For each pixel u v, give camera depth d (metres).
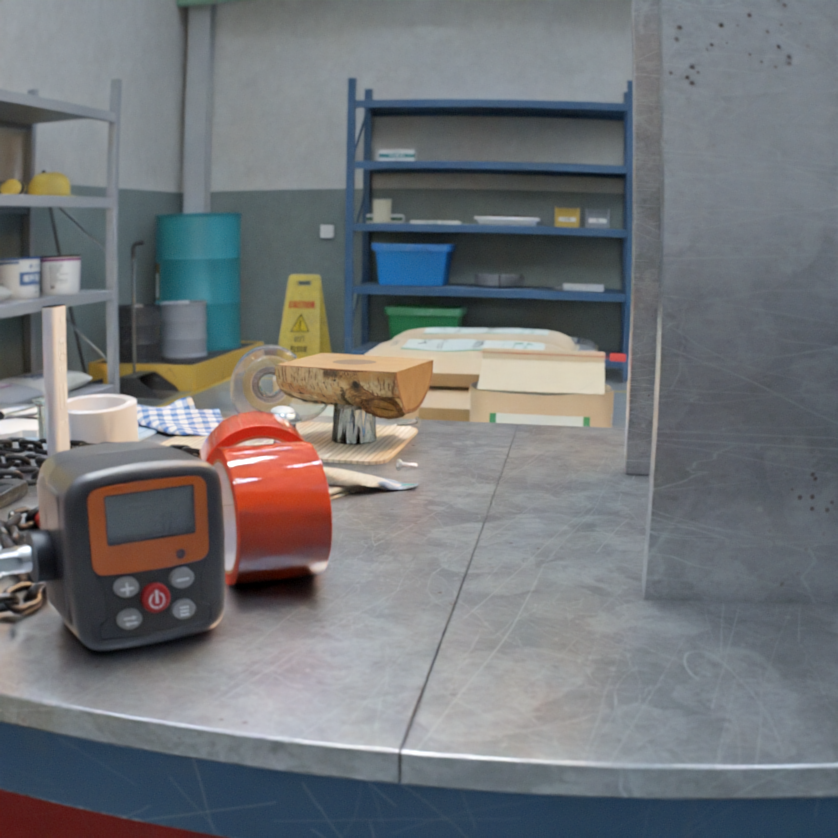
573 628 0.637
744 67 0.609
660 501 0.674
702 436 0.661
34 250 5.011
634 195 1.006
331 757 0.483
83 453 0.603
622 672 0.568
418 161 6.134
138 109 6.122
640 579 0.730
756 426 0.654
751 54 0.606
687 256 0.641
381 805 0.529
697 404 0.658
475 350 3.280
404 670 0.573
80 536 0.553
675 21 0.611
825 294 0.629
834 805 0.488
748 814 0.496
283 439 0.790
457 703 0.531
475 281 6.441
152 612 0.587
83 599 0.560
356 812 0.532
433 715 0.516
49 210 5.024
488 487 1.003
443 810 0.523
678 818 0.503
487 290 6.220
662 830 0.506
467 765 0.472
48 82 4.930
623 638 0.619
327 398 1.154
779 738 0.476
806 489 0.656
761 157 0.619
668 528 0.677
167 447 0.629
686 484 0.669
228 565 0.718
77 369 5.616
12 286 4.191
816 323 0.634
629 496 0.971
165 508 0.589
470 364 3.224
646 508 0.927
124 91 5.883
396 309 6.425
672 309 0.649
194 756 0.496
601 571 0.750
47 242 5.144
